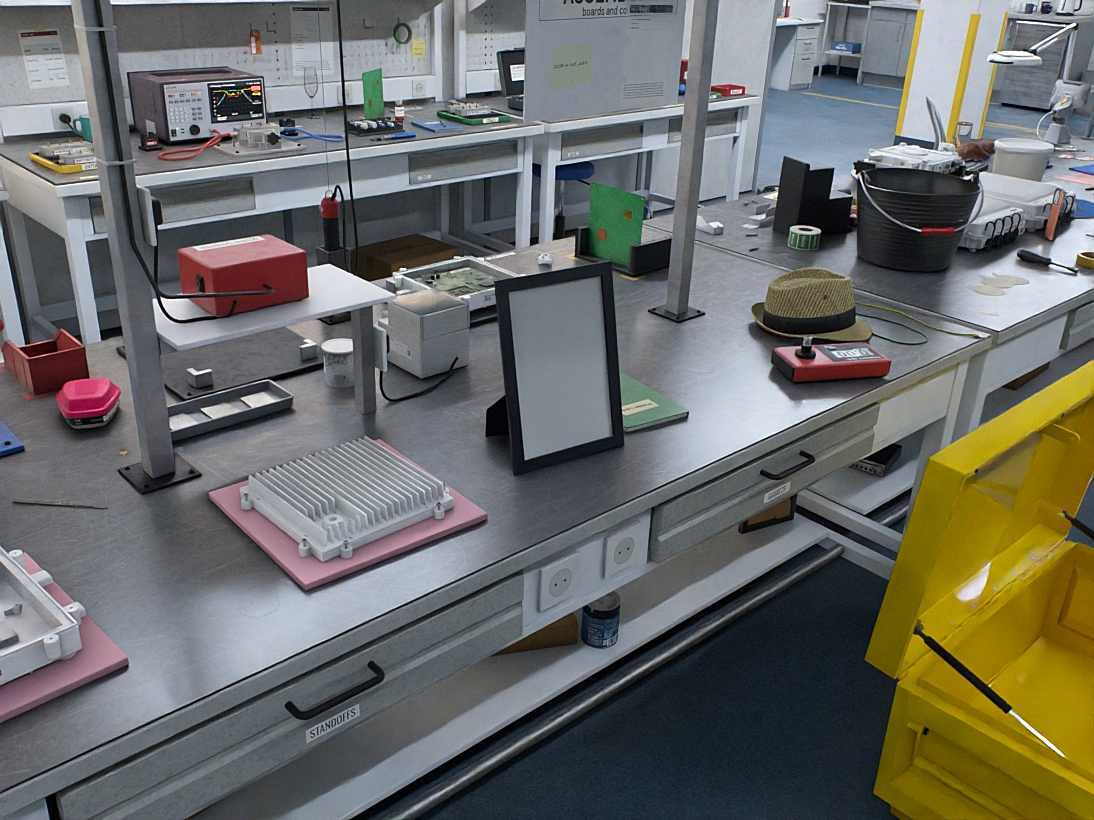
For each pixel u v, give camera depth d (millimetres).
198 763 1317
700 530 1933
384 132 4420
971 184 2957
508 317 1717
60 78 4046
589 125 4965
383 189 4357
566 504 1703
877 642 2067
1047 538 2557
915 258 2885
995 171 3773
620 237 2833
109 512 1633
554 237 6139
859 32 12801
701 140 2359
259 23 4545
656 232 3195
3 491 1679
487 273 2655
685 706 2524
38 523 1598
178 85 3958
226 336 1641
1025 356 2761
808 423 2031
